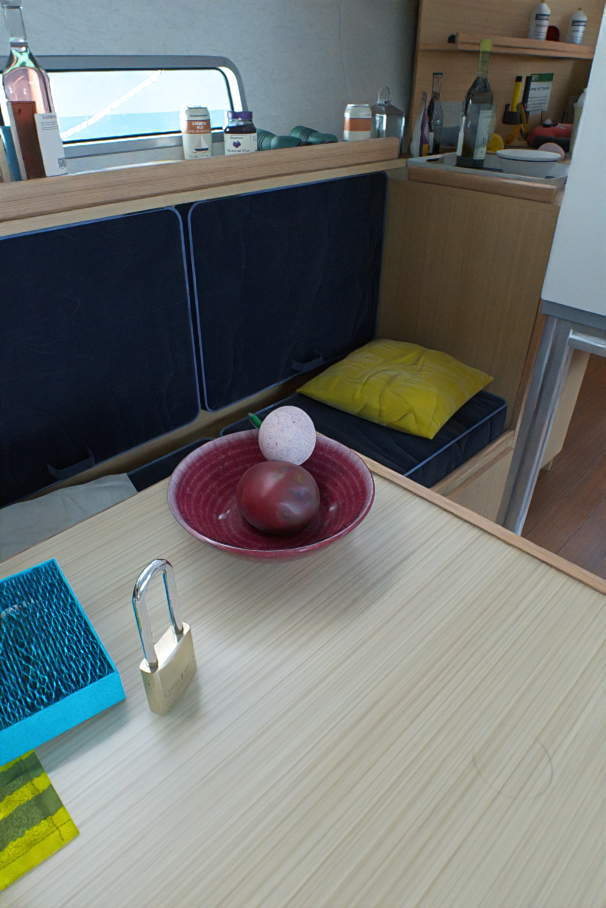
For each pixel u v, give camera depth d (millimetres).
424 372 1361
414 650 481
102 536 593
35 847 351
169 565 391
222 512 596
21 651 476
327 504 603
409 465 1230
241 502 554
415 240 1493
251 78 1458
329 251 1385
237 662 470
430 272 1500
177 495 559
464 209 1365
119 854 353
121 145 1252
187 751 408
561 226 947
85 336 1023
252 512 542
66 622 456
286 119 1555
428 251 1479
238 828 367
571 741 415
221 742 414
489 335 1454
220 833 364
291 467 555
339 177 1326
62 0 1113
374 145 1318
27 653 466
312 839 362
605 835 363
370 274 1541
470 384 1393
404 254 1533
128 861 350
